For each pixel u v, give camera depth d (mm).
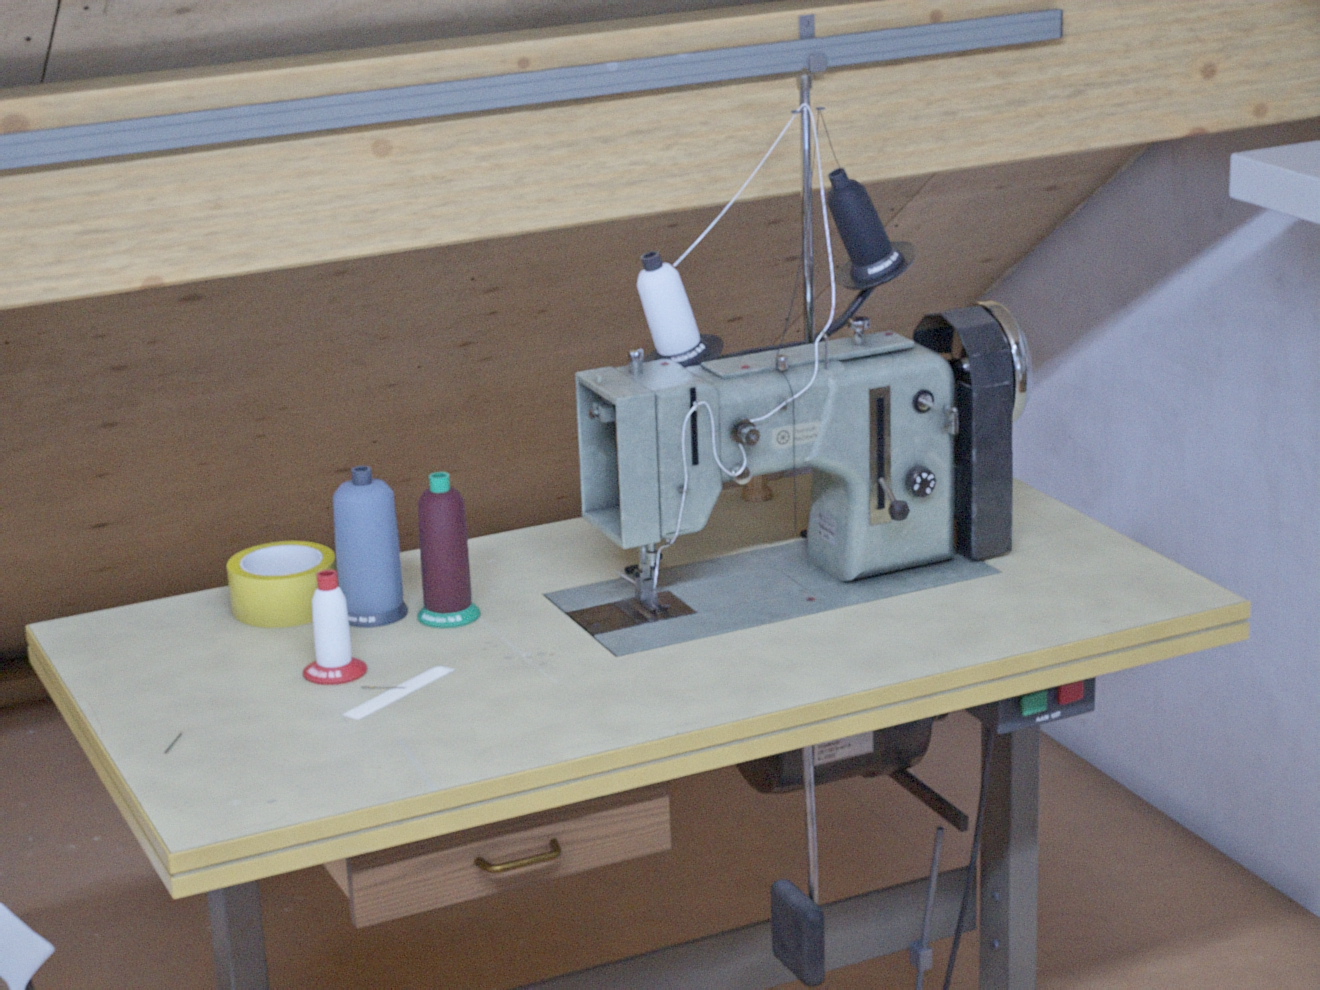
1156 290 3489
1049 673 2343
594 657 2353
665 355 2474
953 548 2579
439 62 2436
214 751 2191
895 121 2671
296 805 2087
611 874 3588
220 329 3093
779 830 3696
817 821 3718
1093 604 2429
